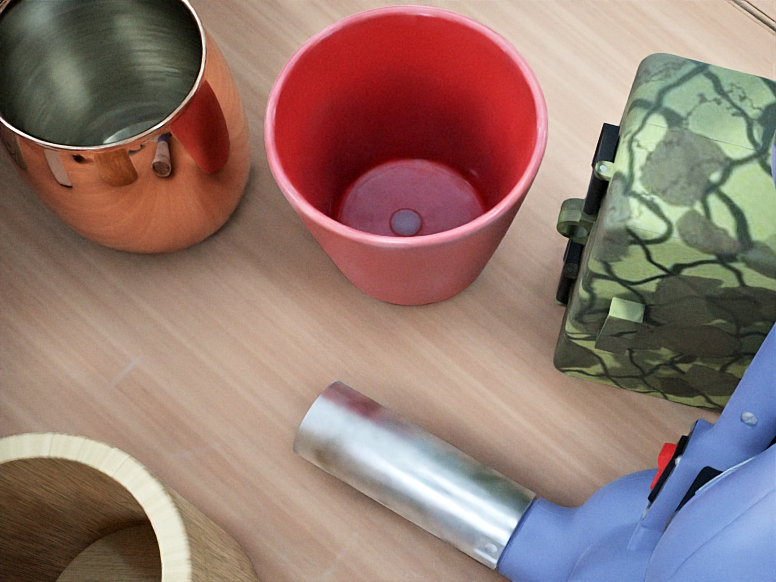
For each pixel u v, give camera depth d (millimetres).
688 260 316
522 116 395
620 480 371
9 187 450
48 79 421
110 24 417
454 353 444
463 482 385
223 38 488
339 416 391
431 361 442
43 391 420
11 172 453
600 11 516
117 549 390
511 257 463
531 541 378
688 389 425
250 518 411
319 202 427
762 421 307
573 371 436
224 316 439
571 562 371
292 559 407
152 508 281
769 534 245
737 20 523
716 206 310
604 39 511
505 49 388
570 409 441
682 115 321
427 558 412
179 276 444
